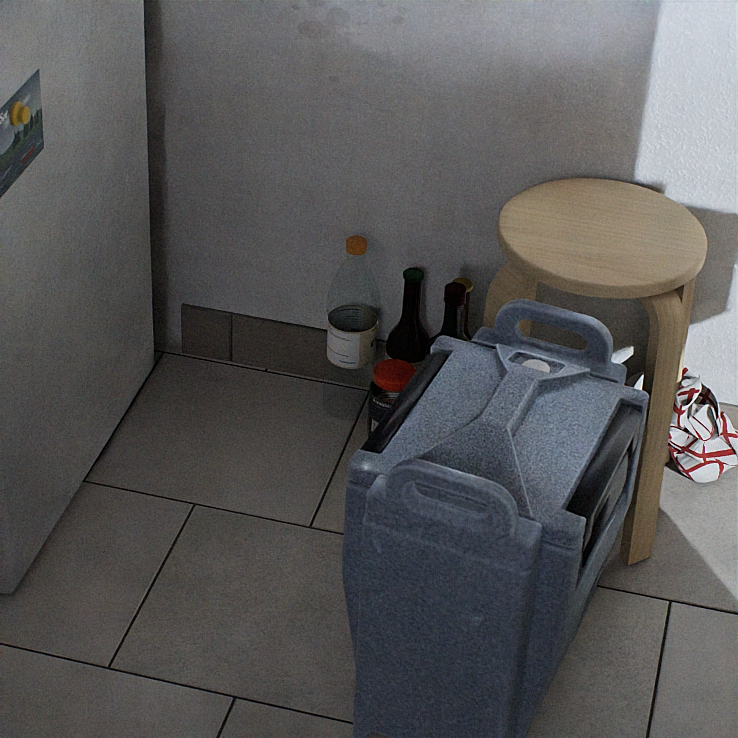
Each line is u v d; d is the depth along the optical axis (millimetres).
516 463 1924
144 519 2471
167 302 2769
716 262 2483
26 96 2009
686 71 2331
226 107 2541
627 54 2339
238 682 2222
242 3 2439
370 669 2048
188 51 2504
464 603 1930
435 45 2402
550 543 1894
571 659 2284
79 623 2294
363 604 1995
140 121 2419
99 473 2549
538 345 2144
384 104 2473
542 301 2593
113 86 2288
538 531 1869
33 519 2291
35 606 2316
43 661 2235
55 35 2062
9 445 2160
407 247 2599
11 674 2213
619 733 2181
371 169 2539
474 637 1952
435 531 1893
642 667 2278
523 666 1998
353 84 2468
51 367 2255
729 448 2594
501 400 1996
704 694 2243
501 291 2264
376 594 1977
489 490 1832
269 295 2712
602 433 2015
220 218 2653
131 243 2478
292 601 2349
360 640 2029
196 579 2375
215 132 2569
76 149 2199
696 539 2492
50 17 2037
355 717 2106
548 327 2617
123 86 2325
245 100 2526
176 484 2537
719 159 2392
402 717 2071
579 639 2315
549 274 2213
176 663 2244
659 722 2199
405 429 1997
